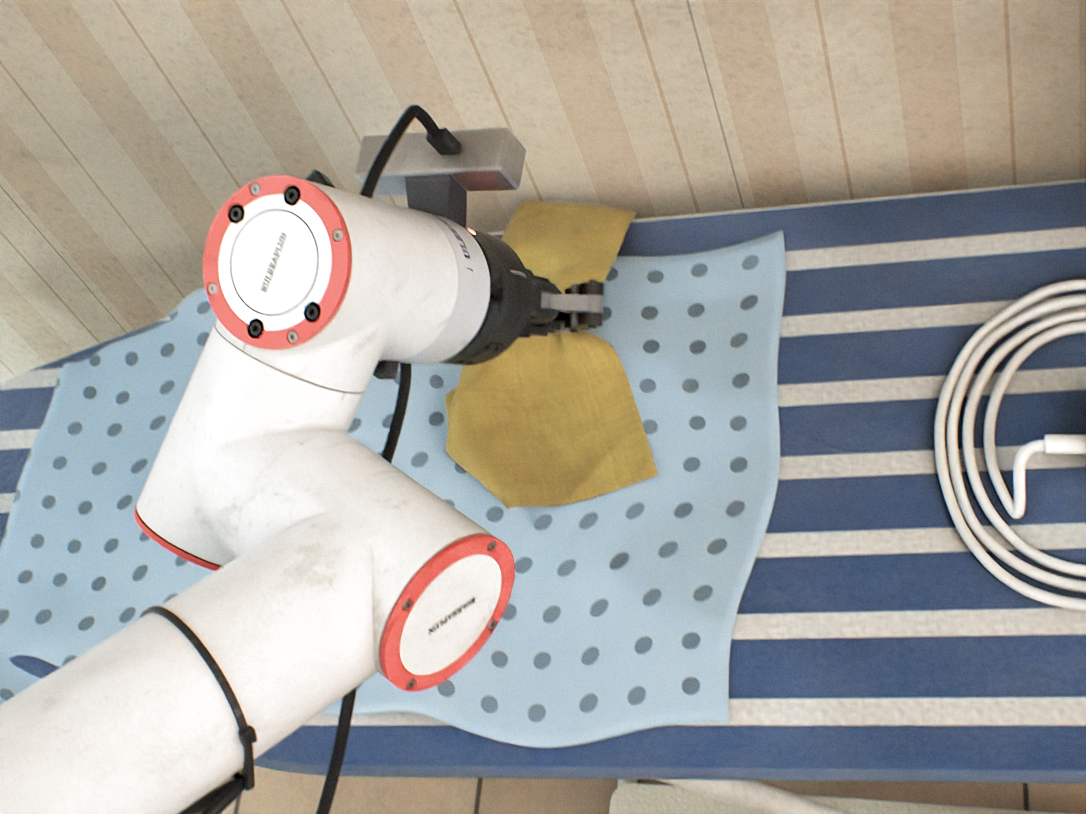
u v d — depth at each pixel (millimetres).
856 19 953
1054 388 920
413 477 1007
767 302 1002
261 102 1071
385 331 765
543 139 1074
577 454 981
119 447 1085
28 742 609
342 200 733
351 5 985
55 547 1054
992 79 984
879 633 872
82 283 1280
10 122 1116
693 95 1023
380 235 745
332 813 1877
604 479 967
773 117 1033
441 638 718
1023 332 937
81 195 1180
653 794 1648
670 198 1113
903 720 843
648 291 1031
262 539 729
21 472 1098
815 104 1018
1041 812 1537
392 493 718
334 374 751
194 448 756
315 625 673
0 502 1089
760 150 1061
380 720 926
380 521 704
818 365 971
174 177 1150
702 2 954
